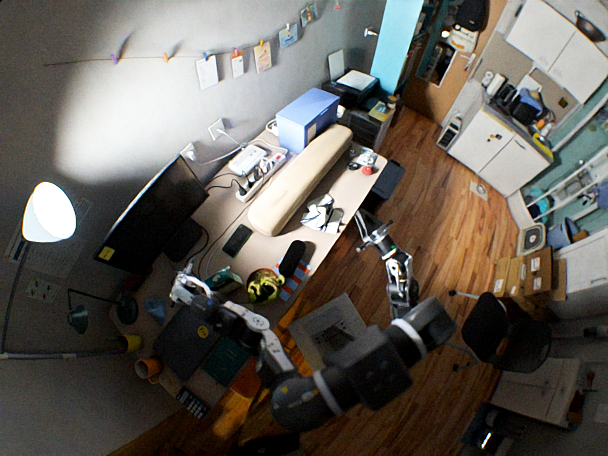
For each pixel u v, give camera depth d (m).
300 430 0.250
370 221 0.594
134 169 0.614
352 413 1.166
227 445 1.012
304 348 0.958
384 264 1.616
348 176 1.034
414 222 1.768
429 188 1.923
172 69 0.507
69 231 0.358
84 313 0.432
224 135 0.950
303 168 0.919
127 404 0.597
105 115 0.402
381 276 1.579
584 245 0.815
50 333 0.412
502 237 1.737
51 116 0.242
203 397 0.623
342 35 1.143
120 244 0.552
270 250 0.877
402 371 0.284
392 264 0.551
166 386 0.621
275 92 1.056
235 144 1.062
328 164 0.958
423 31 1.134
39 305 0.358
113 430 0.399
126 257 0.600
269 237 0.899
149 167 0.674
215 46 0.575
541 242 1.323
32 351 0.307
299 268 0.847
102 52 0.271
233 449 0.917
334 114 1.057
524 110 1.206
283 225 0.884
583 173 1.110
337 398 0.285
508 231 1.768
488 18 0.921
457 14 1.008
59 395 0.302
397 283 0.518
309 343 0.969
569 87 0.702
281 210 0.835
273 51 0.823
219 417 1.110
